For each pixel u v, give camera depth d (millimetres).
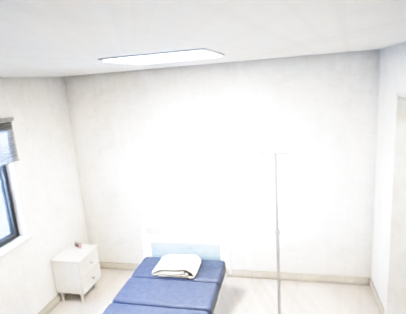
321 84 3704
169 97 4126
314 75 3700
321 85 3706
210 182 4253
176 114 4155
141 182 4473
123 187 4551
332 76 3661
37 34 1054
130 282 3256
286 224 4151
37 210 3883
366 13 1132
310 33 1599
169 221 4509
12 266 3520
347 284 4133
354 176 3843
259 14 1001
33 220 3820
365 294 3927
